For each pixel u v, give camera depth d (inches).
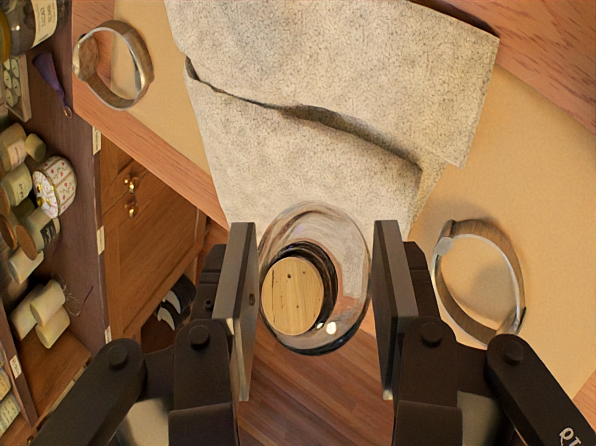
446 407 3.21
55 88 33.81
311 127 10.90
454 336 3.96
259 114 11.04
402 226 10.96
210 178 14.47
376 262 5.34
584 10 7.63
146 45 13.35
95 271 44.05
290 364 76.53
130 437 3.94
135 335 60.19
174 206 55.90
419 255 5.16
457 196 10.85
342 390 73.33
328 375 73.28
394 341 4.37
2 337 36.42
